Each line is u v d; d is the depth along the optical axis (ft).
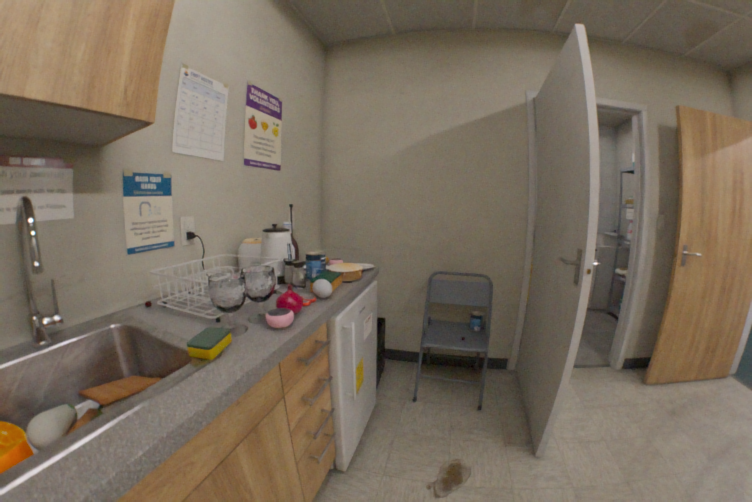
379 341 5.841
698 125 3.477
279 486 1.944
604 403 4.331
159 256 2.711
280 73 4.695
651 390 4.260
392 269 6.720
